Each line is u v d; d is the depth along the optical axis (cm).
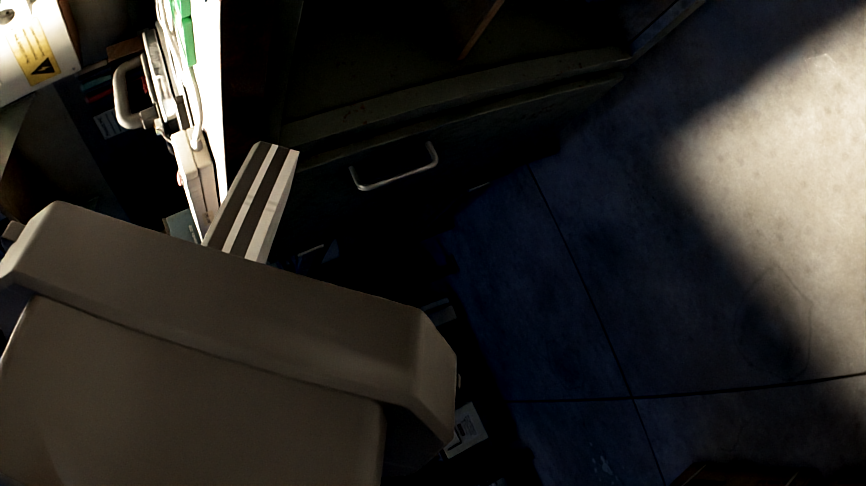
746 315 102.5
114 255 10.3
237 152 50.0
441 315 229.9
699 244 109.1
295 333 10.9
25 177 119.4
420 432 11.8
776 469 103.4
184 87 66.8
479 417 222.1
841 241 75.7
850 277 75.7
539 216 160.3
